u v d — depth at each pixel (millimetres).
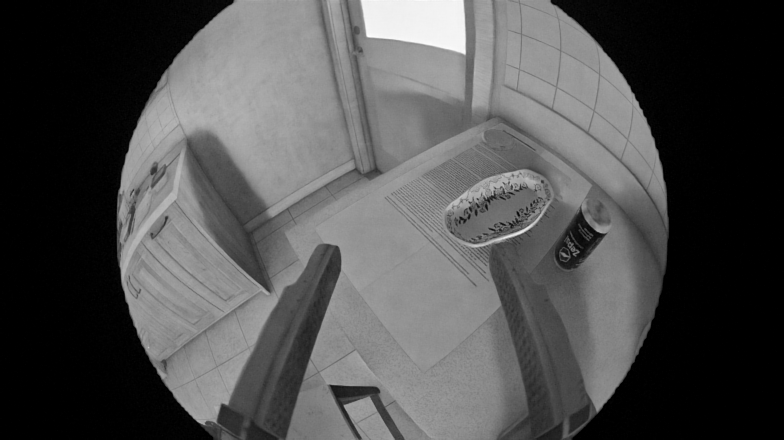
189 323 994
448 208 385
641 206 312
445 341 297
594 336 252
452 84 803
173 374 894
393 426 779
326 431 360
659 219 242
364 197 457
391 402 957
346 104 1390
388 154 1592
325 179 1812
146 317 678
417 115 1101
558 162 480
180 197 679
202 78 766
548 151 505
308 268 107
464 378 263
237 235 1325
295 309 83
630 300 260
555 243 361
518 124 560
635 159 288
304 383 1025
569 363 51
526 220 373
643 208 306
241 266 1097
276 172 1515
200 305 1002
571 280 318
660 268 245
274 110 1227
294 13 837
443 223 367
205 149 1065
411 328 312
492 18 389
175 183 641
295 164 1575
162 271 723
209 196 1089
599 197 409
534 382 57
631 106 211
